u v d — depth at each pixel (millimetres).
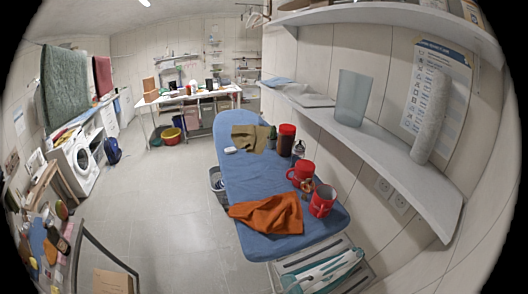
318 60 723
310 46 747
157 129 2965
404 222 389
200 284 945
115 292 570
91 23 1102
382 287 312
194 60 3816
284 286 322
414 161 312
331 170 793
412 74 309
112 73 2924
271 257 421
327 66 676
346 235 478
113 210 1368
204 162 2260
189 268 1050
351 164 654
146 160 2229
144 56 3219
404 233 381
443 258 106
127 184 1760
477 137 126
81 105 466
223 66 4171
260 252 430
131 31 2664
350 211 676
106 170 1929
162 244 1191
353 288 310
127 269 755
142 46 3047
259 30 3897
